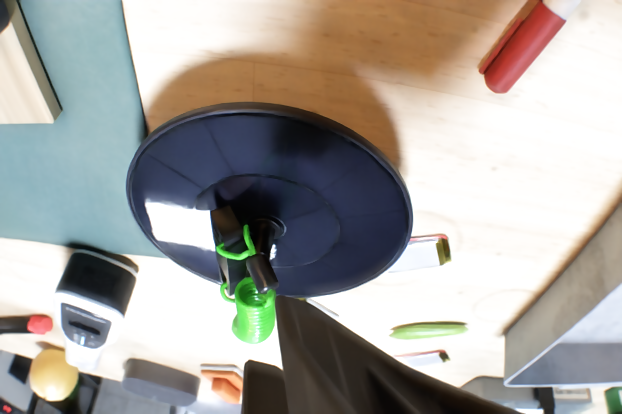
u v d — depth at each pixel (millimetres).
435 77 197
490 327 395
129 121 231
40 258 377
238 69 204
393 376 110
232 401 560
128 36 192
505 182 245
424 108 211
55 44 193
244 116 175
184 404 636
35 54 194
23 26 181
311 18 180
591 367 382
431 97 206
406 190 201
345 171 195
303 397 83
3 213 319
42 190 290
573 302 279
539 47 161
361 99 211
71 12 178
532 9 158
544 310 323
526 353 337
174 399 617
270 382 134
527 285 331
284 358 103
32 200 301
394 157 239
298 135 181
